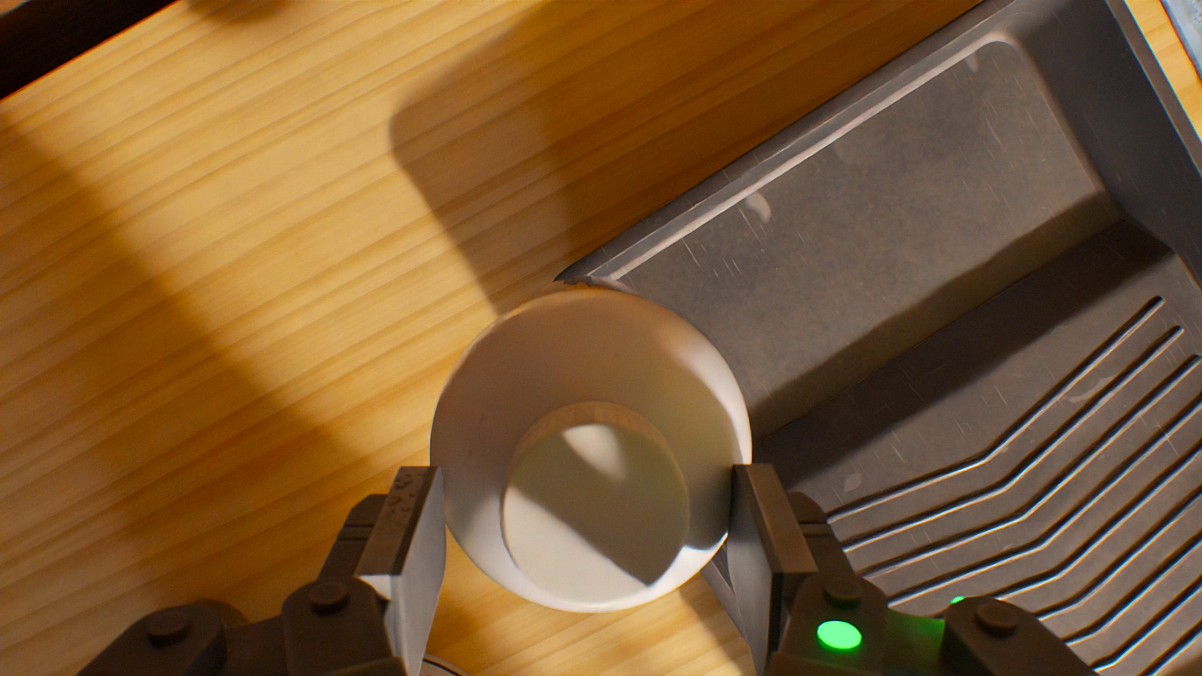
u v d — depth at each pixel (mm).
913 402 432
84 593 467
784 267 445
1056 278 437
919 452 429
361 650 108
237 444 458
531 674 474
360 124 438
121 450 458
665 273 445
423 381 454
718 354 174
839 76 437
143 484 460
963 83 435
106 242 445
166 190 442
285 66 435
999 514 426
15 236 444
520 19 433
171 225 444
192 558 465
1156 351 419
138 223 444
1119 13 371
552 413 146
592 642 472
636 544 133
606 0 432
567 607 165
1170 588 420
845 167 439
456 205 444
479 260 447
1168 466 420
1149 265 422
